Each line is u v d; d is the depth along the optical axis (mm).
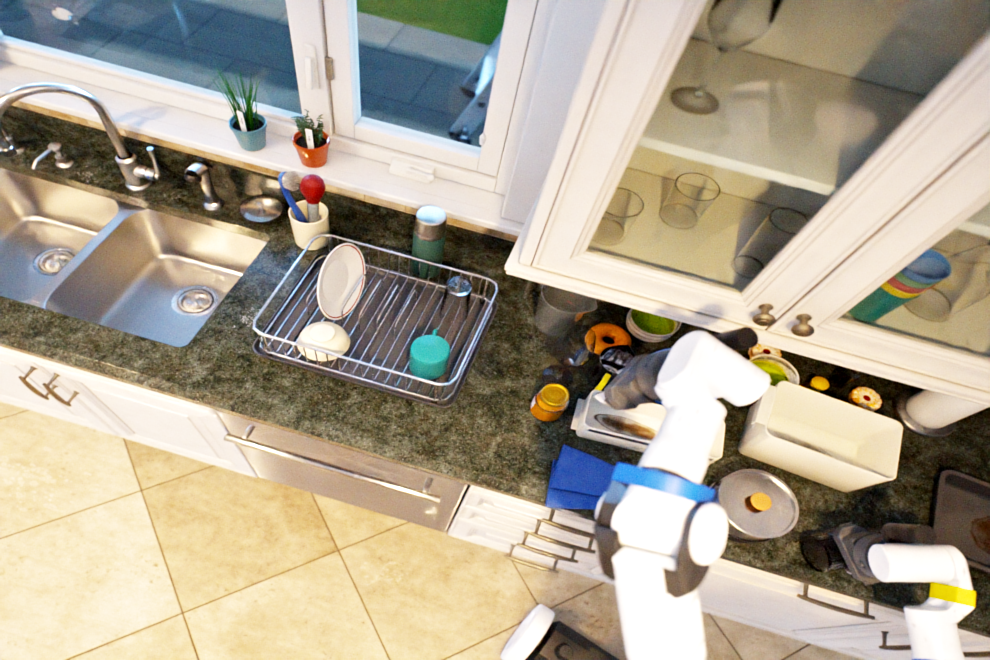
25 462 2176
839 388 1630
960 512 1472
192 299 1841
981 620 1346
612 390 1057
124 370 1450
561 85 1200
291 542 2126
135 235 1797
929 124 736
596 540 805
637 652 791
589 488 1391
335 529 2164
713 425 838
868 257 940
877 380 1656
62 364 1477
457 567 2139
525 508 1572
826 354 1138
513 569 2155
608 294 1160
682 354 897
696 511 759
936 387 1135
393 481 1697
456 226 1662
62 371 1637
